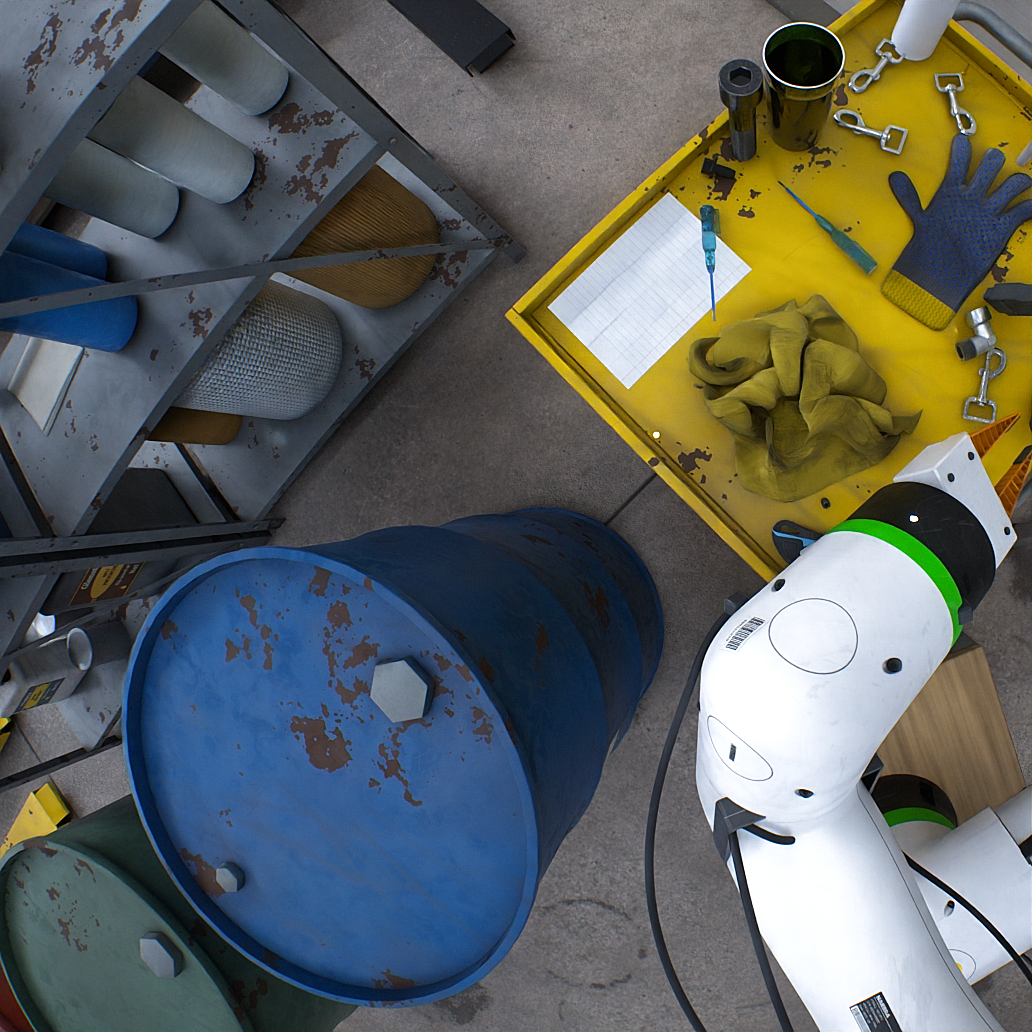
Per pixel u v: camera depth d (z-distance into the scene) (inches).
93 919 21.77
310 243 38.75
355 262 44.04
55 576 33.04
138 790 21.73
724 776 12.31
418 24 56.37
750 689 10.57
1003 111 25.59
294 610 22.98
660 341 24.92
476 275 54.50
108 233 33.71
